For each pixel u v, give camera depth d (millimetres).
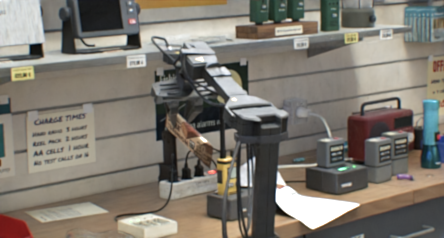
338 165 2876
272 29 2961
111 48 2697
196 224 2538
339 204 2698
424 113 3104
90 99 2836
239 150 1992
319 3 3391
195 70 2190
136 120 2946
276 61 3288
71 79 2790
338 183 2796
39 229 2524
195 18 3063
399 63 3690
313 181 2859
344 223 2707
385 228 2820
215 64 2194
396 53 3674
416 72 3758
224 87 2128
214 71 2179
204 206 2714
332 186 2807
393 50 3661
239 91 2119
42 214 2666
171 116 2364
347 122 3230
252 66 3222
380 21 3600
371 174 2936
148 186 2957
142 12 2924
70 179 2828
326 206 2679
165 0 2972
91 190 2867
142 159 2974
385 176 2950
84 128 2829
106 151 2888
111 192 2894
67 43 2625
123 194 2867
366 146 2936
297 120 3312
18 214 2673
